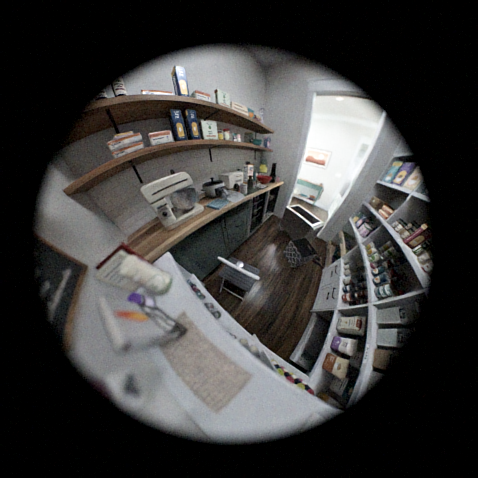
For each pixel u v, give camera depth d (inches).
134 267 8.21
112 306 4.23
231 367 6.47
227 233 40.30
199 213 27.85
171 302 12.77
